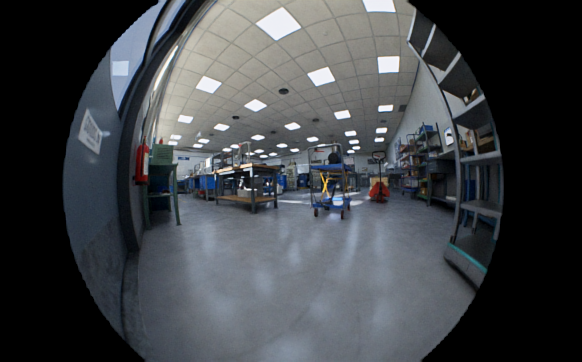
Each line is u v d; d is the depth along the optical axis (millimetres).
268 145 9080
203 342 169
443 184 1361
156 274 428
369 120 4576
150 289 296
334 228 1375
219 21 788
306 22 1012
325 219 1759
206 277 561
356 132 6175
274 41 1492
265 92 3257
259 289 528
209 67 1888
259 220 1827
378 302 326
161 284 374
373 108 3589
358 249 846
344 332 238
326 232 1281
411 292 279
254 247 1007
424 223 951
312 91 3206
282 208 2691
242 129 5933
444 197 1131
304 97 3544
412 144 2426
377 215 1661
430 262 382
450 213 875
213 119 4492
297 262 783
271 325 313
